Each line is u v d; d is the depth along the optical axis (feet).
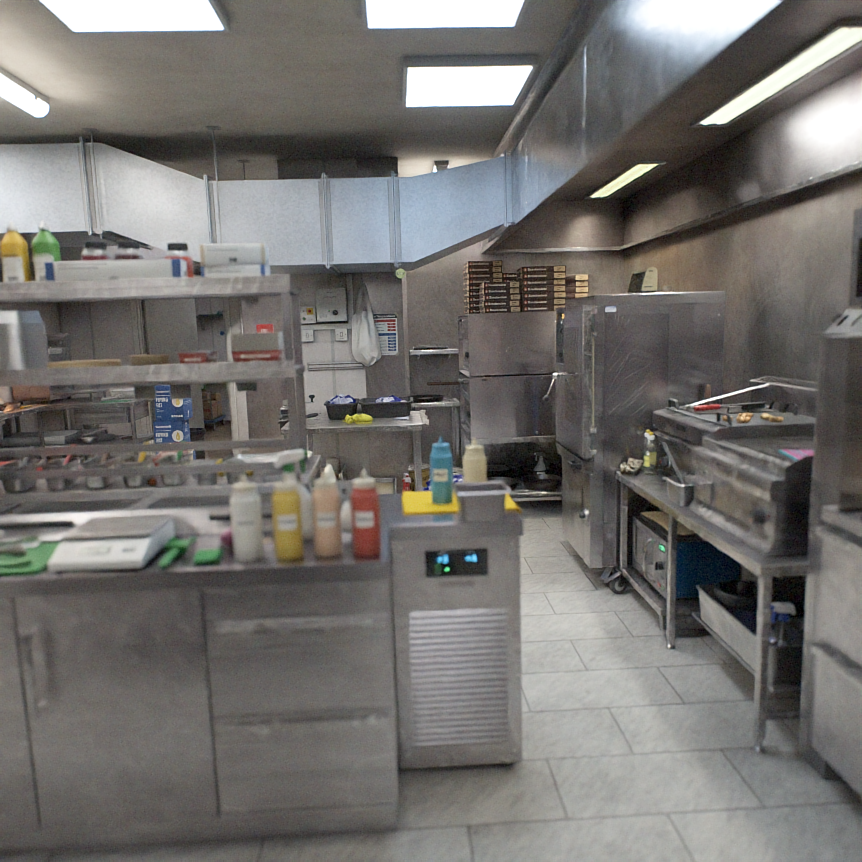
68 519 6.934
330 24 9.211
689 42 5.701
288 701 6.333
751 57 9.191
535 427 17.369
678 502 10.023
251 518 6.214
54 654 6.168
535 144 11.808
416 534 7.280
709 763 7.794
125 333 26.374
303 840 6.807
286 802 6.472
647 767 7.757
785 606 8.135
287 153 15.867
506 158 14.087
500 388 17.189
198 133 14.061
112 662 6.203
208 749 6.362
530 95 12.292
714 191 14.153
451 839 6.760
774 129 11.874
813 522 7.456
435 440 20.357
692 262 15.353
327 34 9.521
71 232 14.154
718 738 8.251
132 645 6.190
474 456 7.733
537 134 11.621
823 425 7.222
